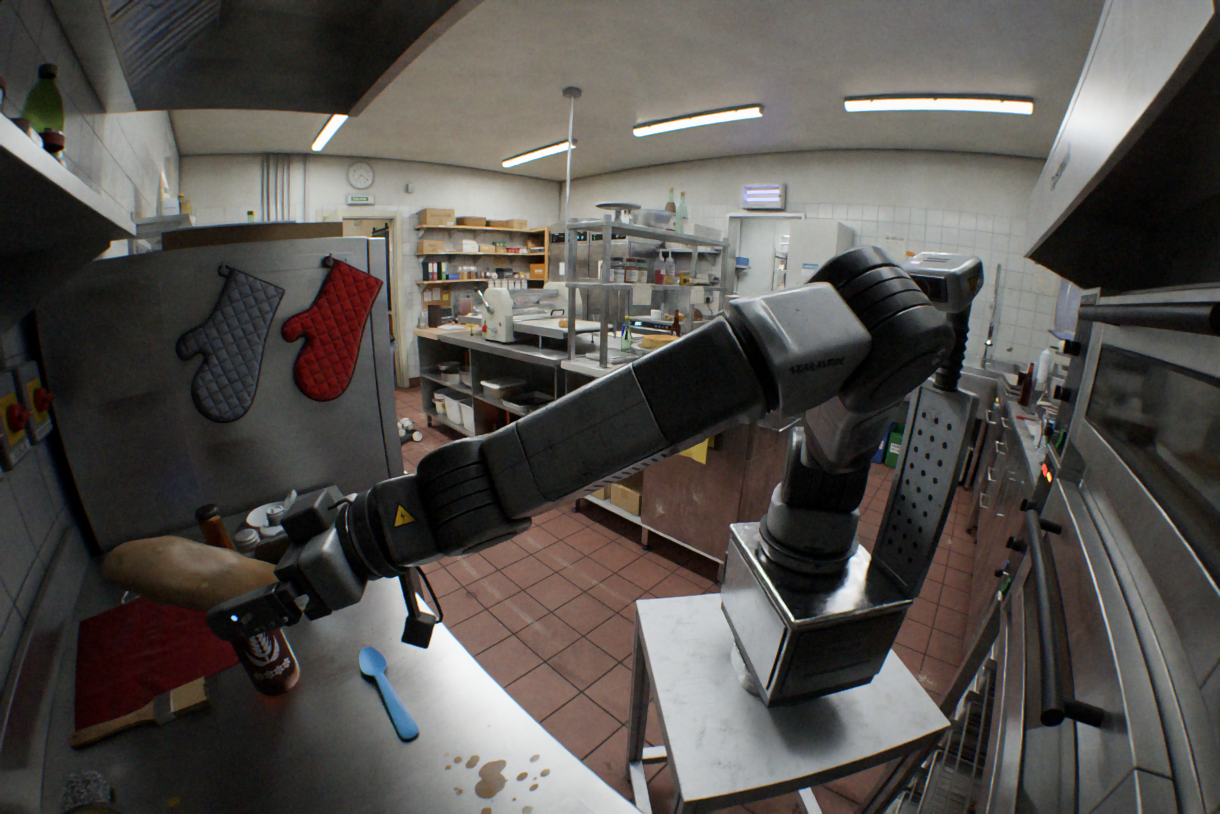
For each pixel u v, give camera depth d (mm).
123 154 947
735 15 1697
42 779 155
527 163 4991
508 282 5665
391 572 291
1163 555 209
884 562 612
